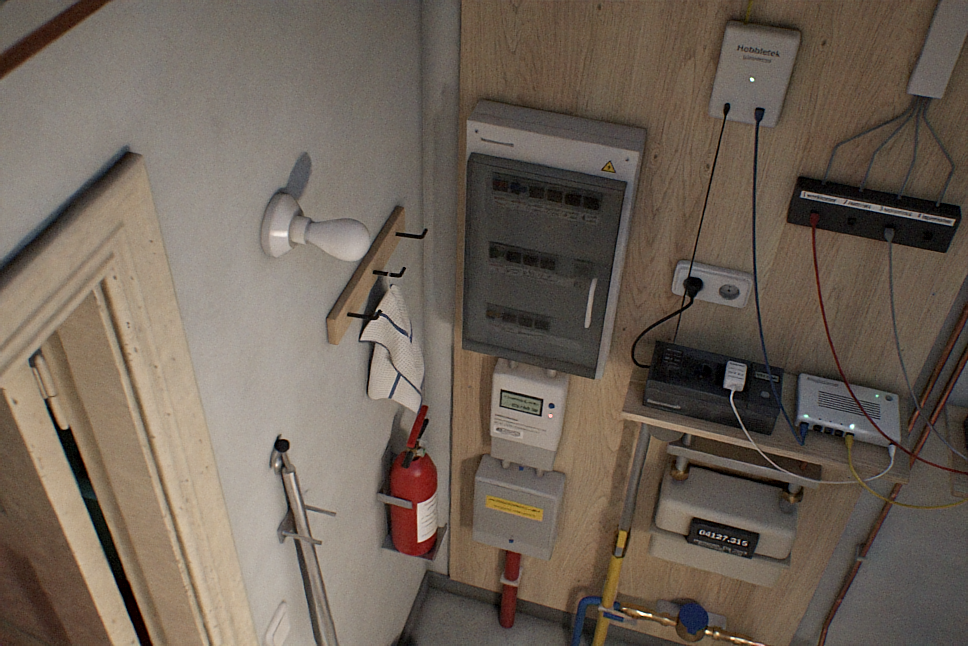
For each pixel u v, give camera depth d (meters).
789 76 1.585
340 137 1.495
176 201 1.062
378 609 2.438
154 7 0.944
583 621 2.723
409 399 1.926
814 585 2.451
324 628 1.833
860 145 1.659
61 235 0.850
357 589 2.192
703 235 1.867
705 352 1.952
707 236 1.866
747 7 1.562
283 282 1.400
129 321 0.995
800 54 1.587
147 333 1.032
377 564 2.326
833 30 1.547
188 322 1.149
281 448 1.495
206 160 1.107
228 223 1.193
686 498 2.190
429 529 2.257
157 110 0.988
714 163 1.651
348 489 1.950
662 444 2.276
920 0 1.480
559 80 1.741
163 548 1.250
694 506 2.177
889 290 1.701
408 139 1.836
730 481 2.232
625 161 1.711
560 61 1.716
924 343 1.884
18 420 1.085
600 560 2.640
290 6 1.230
